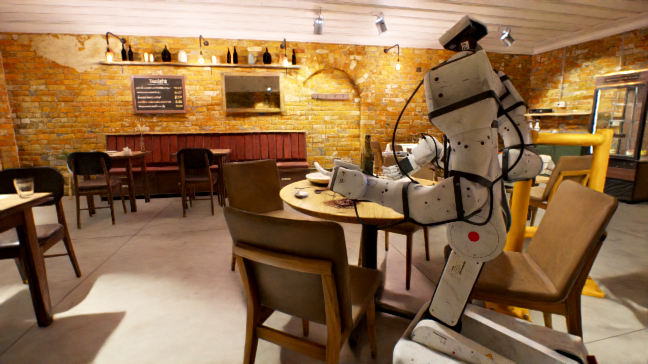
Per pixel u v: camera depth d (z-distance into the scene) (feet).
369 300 3.769
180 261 8.061
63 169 15.588
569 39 17.487
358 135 19.033
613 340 4.895
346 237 9.723
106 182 10.886
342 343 3.351
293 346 3.396
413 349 3.183
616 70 15.317
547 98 19.337
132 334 5.200
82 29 14.614
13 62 14.308
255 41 16.484
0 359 4.557
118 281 7.004
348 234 9.987
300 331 5.295
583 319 5.463
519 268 4.478
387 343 4.978
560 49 18.309
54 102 14.979
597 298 6.113
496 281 4.033
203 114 16.604
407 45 18.207
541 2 12.462
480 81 2.080
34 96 14.756
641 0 12.113
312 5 13.110
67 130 15.305
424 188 2.457
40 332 5.206
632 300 6.001
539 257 4.493
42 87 14.737
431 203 2.233
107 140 15.403
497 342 3.276
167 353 4.766
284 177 16.167
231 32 16.017
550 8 13.304
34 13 13.117
